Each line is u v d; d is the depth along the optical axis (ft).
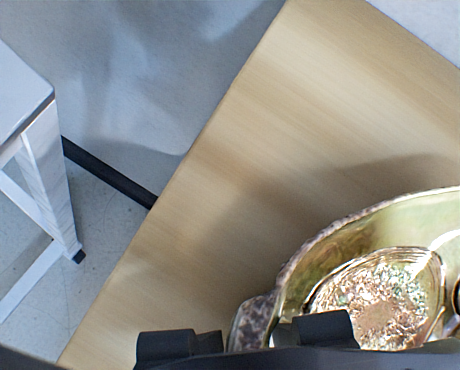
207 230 1.000
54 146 1.320
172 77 2.015
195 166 1.018
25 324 3.649
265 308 0.859
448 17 1.072
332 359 0.556
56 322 3.695
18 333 3.627
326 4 1.139
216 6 1.487
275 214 1.030
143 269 0.965
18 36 2.454
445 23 1.091
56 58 2.449
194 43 1.723
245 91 1.065
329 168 1.068
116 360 0.926
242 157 1.039
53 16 2.072
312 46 1.112
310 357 0.557
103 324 0.934
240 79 1.067
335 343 0.670
